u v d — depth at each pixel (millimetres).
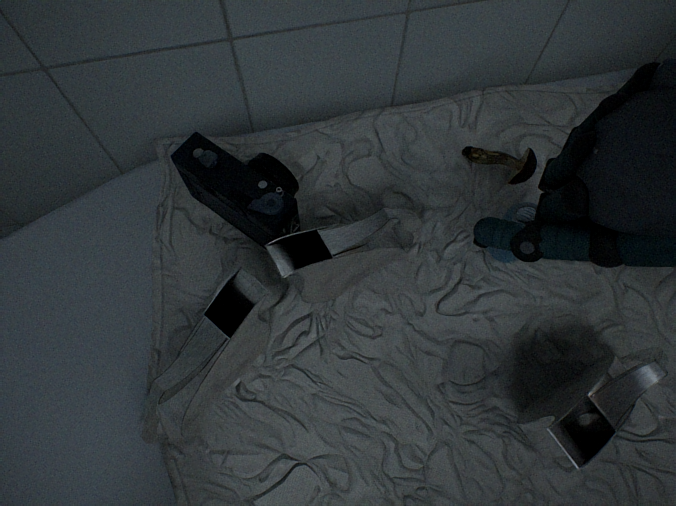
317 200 458
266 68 583
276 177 412
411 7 543
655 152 194
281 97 635
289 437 381
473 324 413
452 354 404
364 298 422
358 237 345
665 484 366
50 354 407
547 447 321
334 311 418
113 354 407
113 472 373
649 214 196
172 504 365
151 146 674
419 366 401
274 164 414
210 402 369
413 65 629
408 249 439
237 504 364
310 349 406
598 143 209
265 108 649
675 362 400
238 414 387
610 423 290
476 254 437
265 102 638
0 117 571
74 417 389
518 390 393
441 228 447
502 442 378
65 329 415
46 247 444
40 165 664
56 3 456
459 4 552
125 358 406
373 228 347
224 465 373
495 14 577
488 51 633
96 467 375
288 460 375
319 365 401
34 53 501
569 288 424
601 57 690
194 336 317
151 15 488
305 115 678
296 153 477
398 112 495
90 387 397
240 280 317
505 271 431
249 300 318
